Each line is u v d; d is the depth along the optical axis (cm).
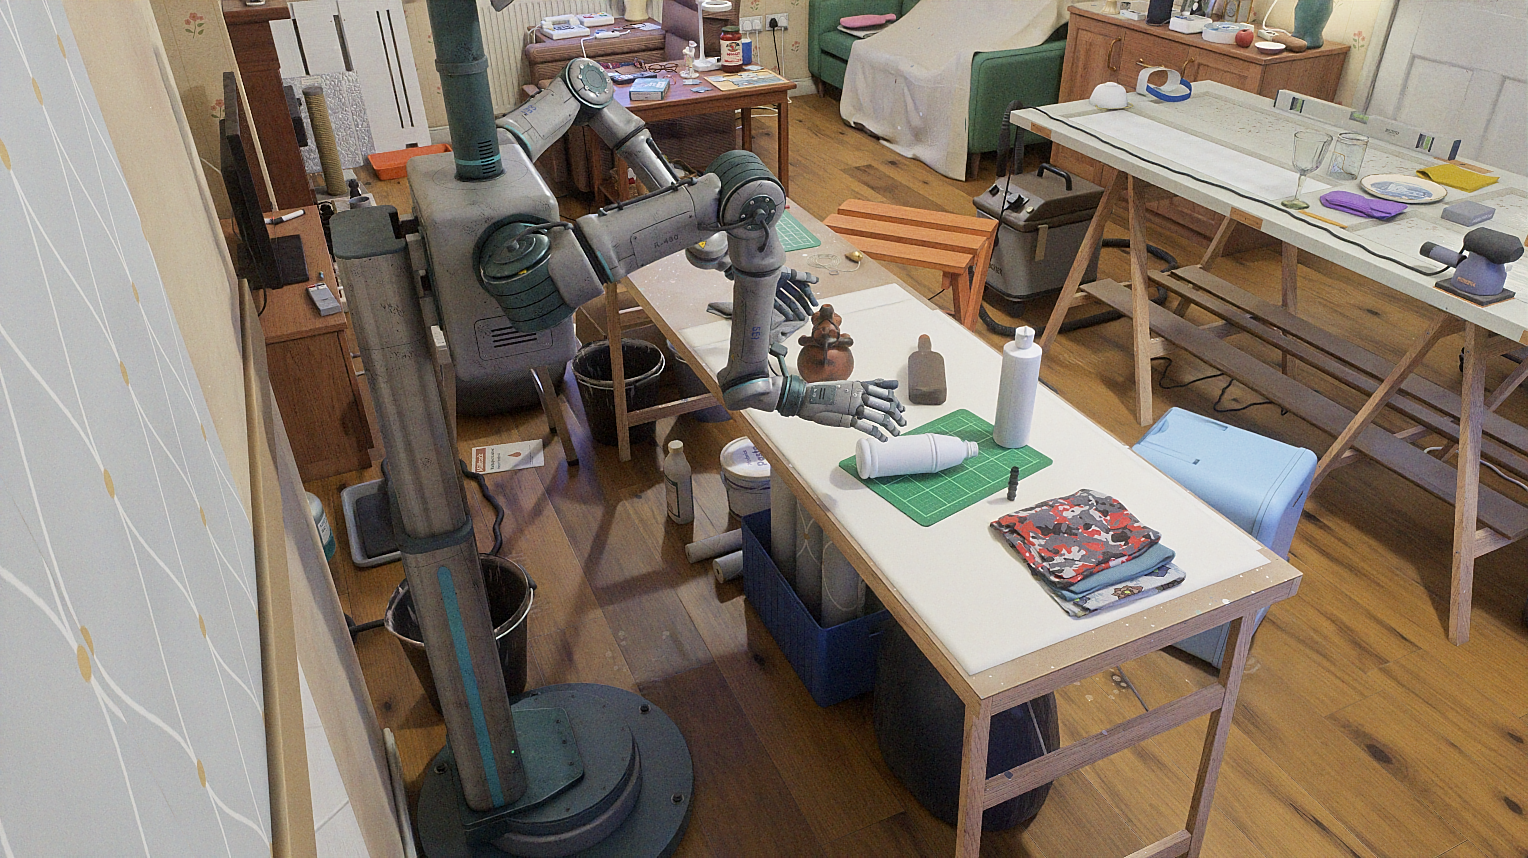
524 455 311.4
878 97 559.1
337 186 496.8
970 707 134.7
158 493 66.2
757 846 198.0
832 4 604.8
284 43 511.1
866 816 203.2
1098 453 177.2
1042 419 186.6
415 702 229.8
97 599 48.1
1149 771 211.3
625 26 541.3
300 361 283.4
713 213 129.3
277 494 122.3
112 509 54.6
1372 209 248.7
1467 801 204.1
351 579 265.2
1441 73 370.5
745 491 273.3
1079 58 472.7
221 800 61.8
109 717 45.5
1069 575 147.4
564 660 240.0
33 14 66.0
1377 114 395.3
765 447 182.9
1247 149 293.3
